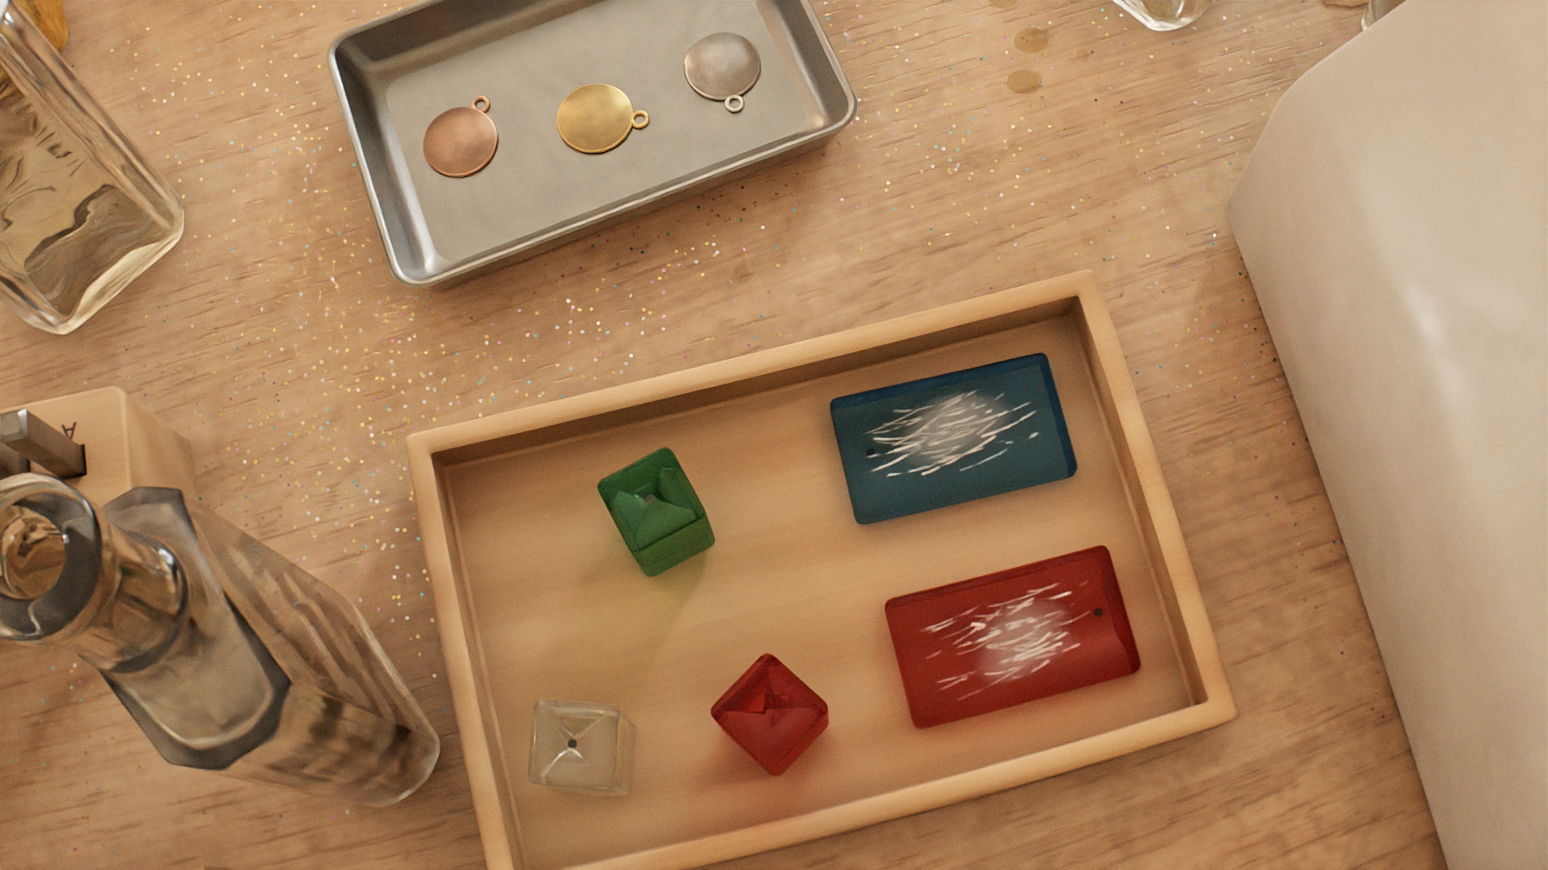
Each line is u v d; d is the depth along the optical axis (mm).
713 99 385
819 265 369
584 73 390
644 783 317
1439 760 299
